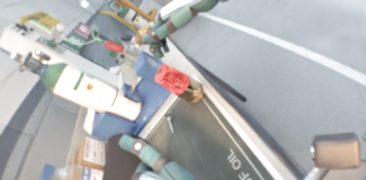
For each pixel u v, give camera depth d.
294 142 0.997
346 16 1.048
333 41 1.061
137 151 0.166
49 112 0.779
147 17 3.206
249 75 1.480
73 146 0.689
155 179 0.142
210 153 0.281
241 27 1.838
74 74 0.429
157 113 0.464
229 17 2.089
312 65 1.110
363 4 0.973
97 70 0.812
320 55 1.094
